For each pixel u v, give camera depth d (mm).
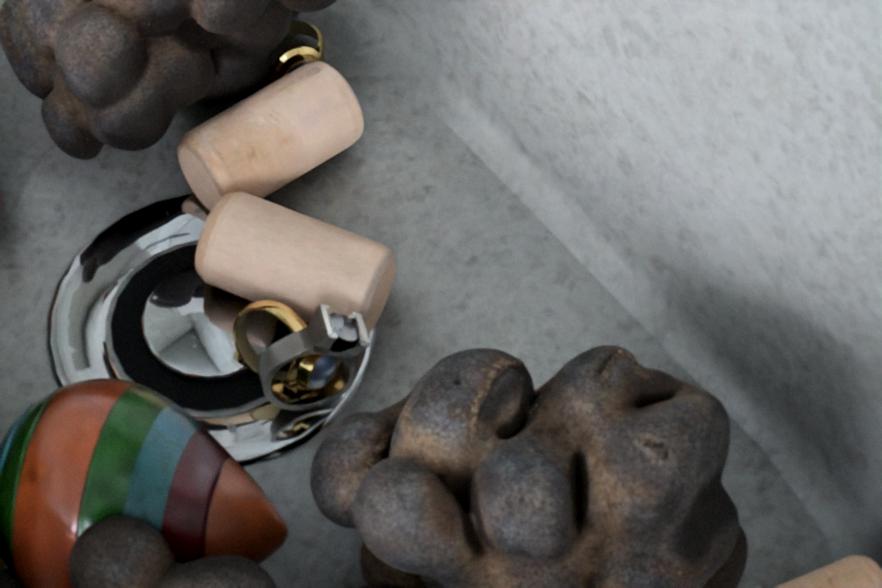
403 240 419
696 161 372
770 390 380
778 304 366
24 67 425
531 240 419
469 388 315
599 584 307
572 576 303
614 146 397
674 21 360
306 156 418
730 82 352
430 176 432
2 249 419
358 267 385
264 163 412
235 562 296
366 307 385
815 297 354
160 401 345
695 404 310
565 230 419
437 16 441
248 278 391
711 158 367
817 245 347
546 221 422
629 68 380
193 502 329
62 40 400
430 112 446
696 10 353
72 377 393
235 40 418
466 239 419
